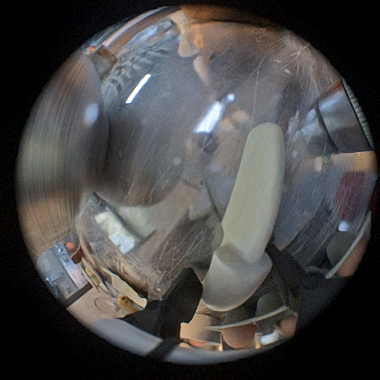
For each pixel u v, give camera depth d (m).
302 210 0.053
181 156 0.069
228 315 0.065
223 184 0.065
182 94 0.064
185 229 0.075
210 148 0.064
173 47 0.057
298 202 0.053
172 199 0.074
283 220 0.057
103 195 0.096
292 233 0.056
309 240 0.051
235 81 0.053
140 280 0.106
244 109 0.056
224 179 0.065
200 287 0.065
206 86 0.059
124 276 0.119
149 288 0.105
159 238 0.082
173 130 0.068
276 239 0.060
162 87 0.066
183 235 0.076
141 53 0.066
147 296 0.114
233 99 0.056
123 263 0.108
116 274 0.128
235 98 0.056
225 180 0.064
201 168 0.067
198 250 0.075
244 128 0.058
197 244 0.074
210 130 0.063
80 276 0.563
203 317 0.083
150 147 0.074
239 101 0.056
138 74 0.070
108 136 0.084
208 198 0.068
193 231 0.073
